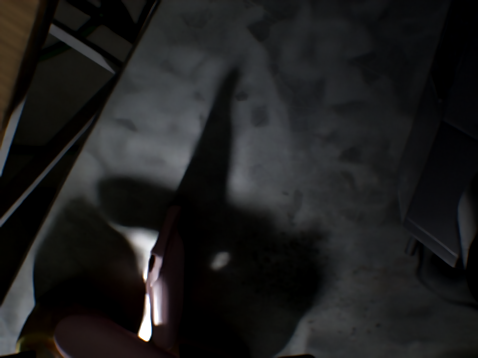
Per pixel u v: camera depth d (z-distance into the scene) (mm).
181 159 240
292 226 252
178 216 252
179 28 199
